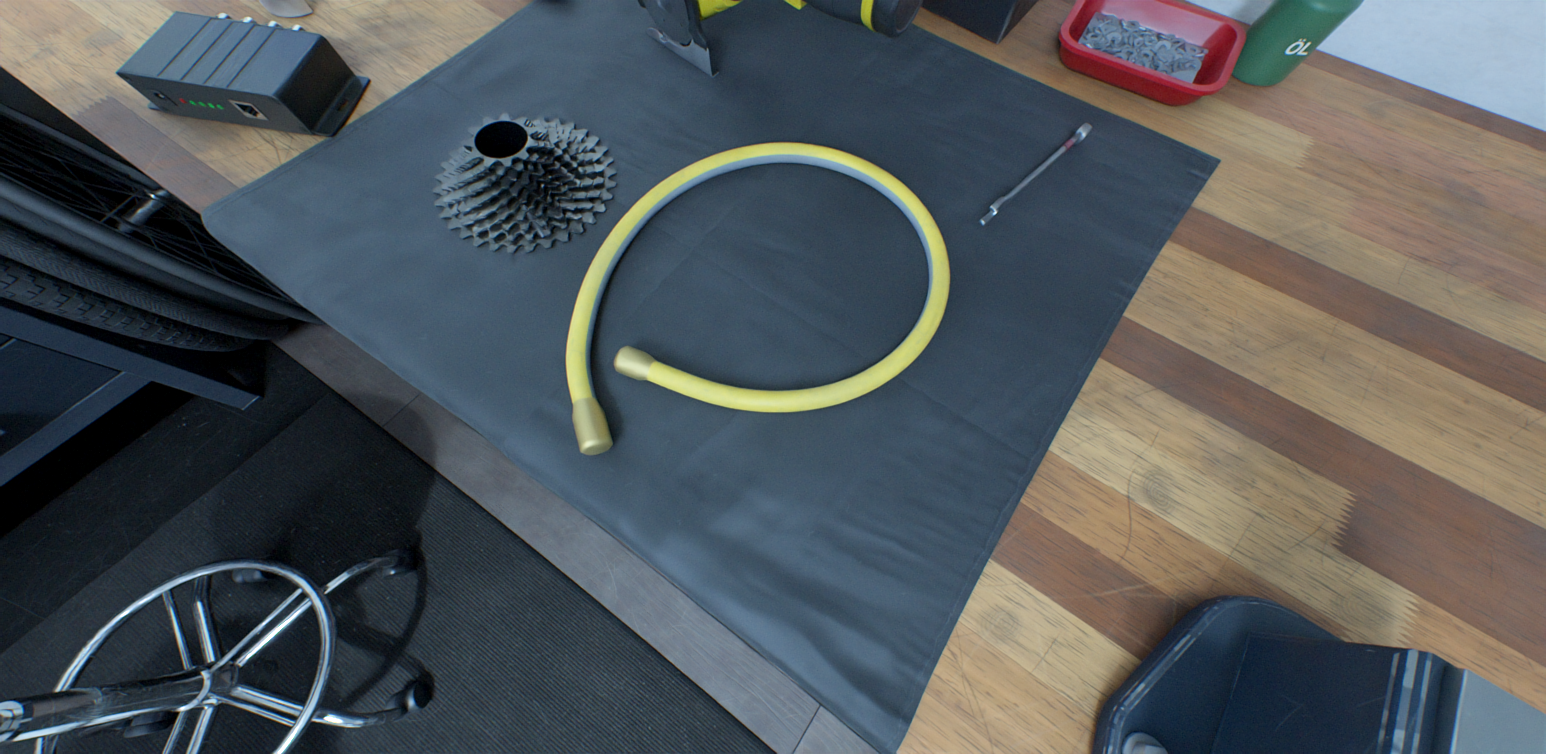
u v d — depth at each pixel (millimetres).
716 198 394
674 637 1035
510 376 333
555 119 415
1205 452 329
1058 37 472
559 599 1051
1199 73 452
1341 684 221
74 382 936
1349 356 358
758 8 475
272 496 1115
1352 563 307
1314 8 399
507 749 958
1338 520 316
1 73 1137
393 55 439
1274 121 438
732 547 297
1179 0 493
